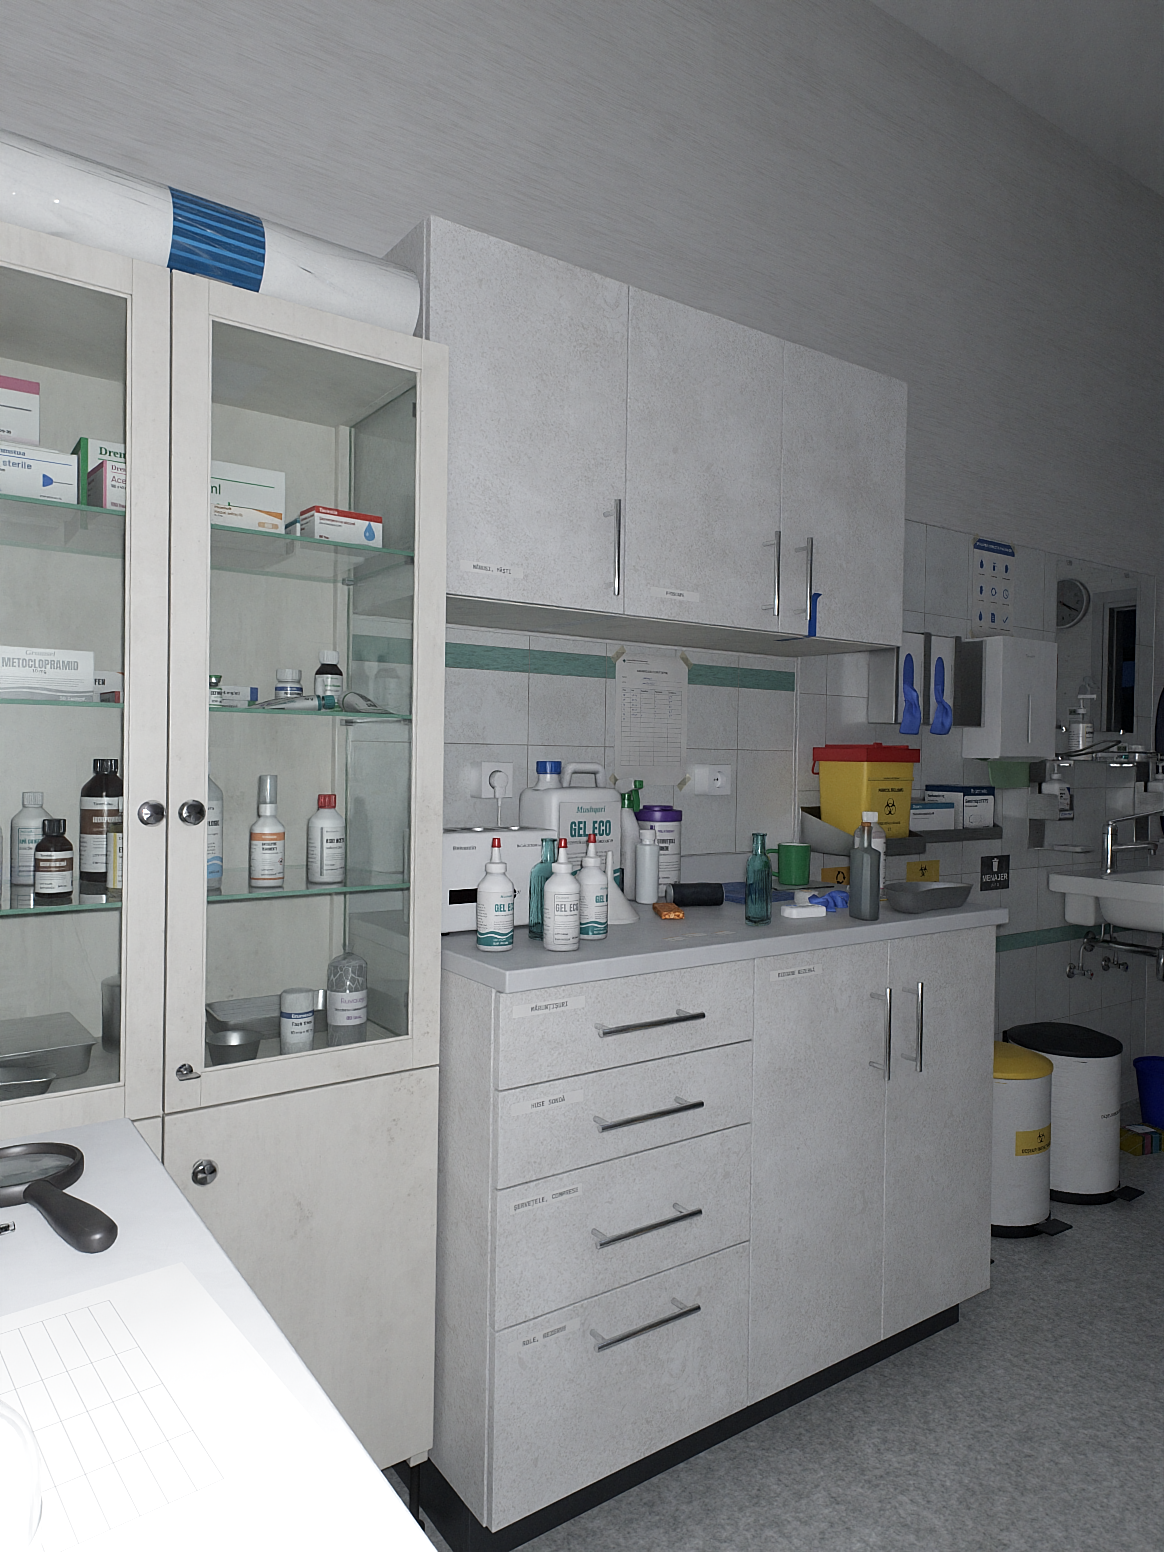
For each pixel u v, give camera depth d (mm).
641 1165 1589
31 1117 1236
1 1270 590
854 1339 1890
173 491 1315
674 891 2029
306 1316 1440
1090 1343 2126
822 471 2159
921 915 1988
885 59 2748
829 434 2169
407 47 1952
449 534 1653
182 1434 450
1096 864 3443
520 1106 1458
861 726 2738
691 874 2377
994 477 3077
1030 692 2974
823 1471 1731
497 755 2087
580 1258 1525
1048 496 3246
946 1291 2050
